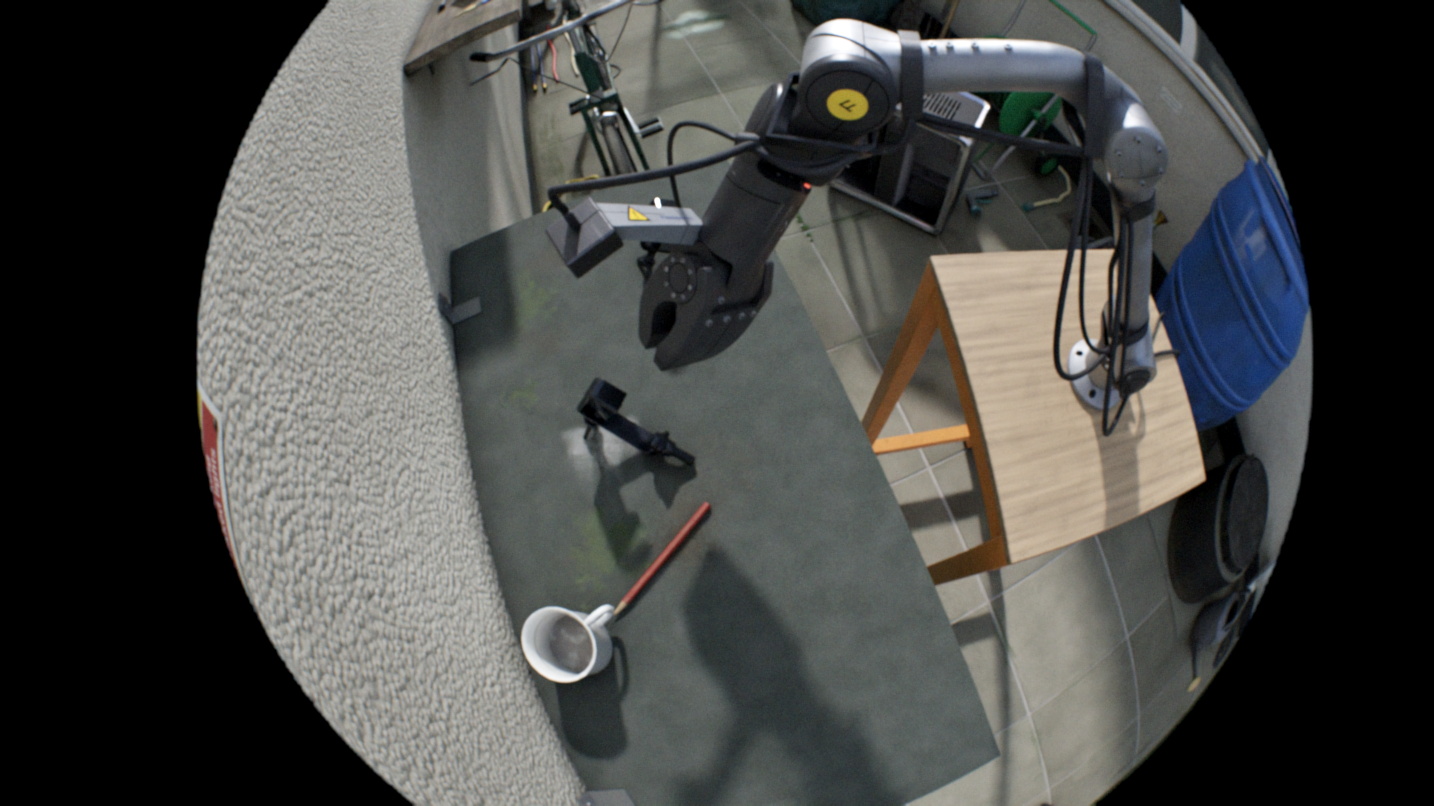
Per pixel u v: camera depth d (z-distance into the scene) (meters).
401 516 0.416
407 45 0.643
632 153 2.163
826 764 0.480
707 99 2.319
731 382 0.694
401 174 0.625
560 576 0.586
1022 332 0.688
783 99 0.359
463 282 0.774
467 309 0.749
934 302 0.758
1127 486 0.585
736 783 0.470
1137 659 1.200
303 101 0.290
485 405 0.683
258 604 0.122
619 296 0.752
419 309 0.624
